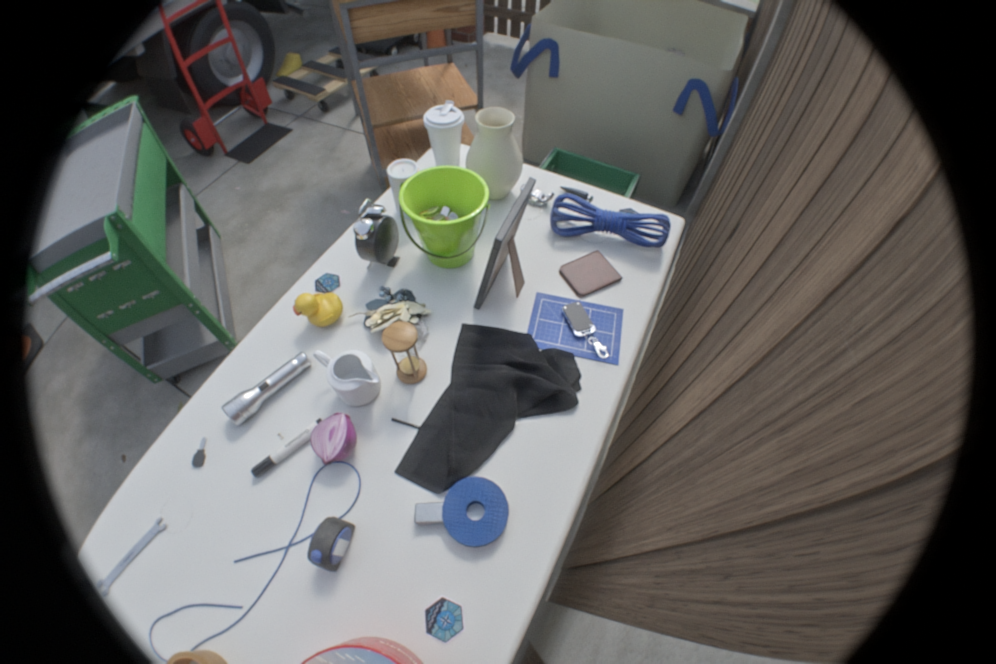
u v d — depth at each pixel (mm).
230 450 660
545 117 1998
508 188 952
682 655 237
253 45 2466
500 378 703
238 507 612
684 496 464
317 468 651
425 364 744
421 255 895
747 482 330
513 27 2969
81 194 1048
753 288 543
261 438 673
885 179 284
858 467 204
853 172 350
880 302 246
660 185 2012
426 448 667
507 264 887
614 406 721
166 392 1493
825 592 185
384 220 795
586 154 2052
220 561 568
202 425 680
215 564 566
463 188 838
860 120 359
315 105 2586
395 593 560
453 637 532
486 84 2727
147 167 1214
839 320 293
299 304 733
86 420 1412
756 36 1938
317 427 628
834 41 511
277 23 3419
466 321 807
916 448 165
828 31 558
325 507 619
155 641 494
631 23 2241
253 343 770
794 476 265
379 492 634
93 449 1354
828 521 212
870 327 248
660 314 1482
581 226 924
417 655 519
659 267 892
